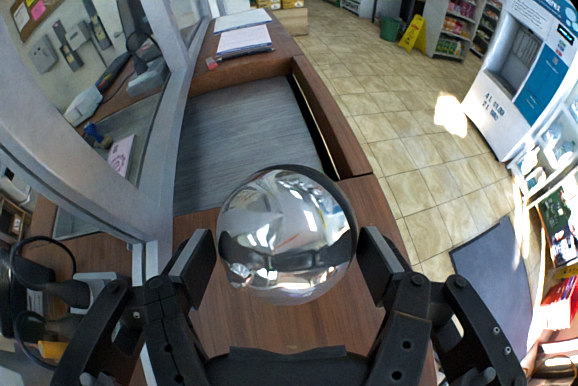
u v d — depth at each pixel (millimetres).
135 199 158
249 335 164
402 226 1141
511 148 1067
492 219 1069
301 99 381
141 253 195
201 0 534
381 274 75
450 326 55
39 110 54
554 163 643
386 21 2142
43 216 247
